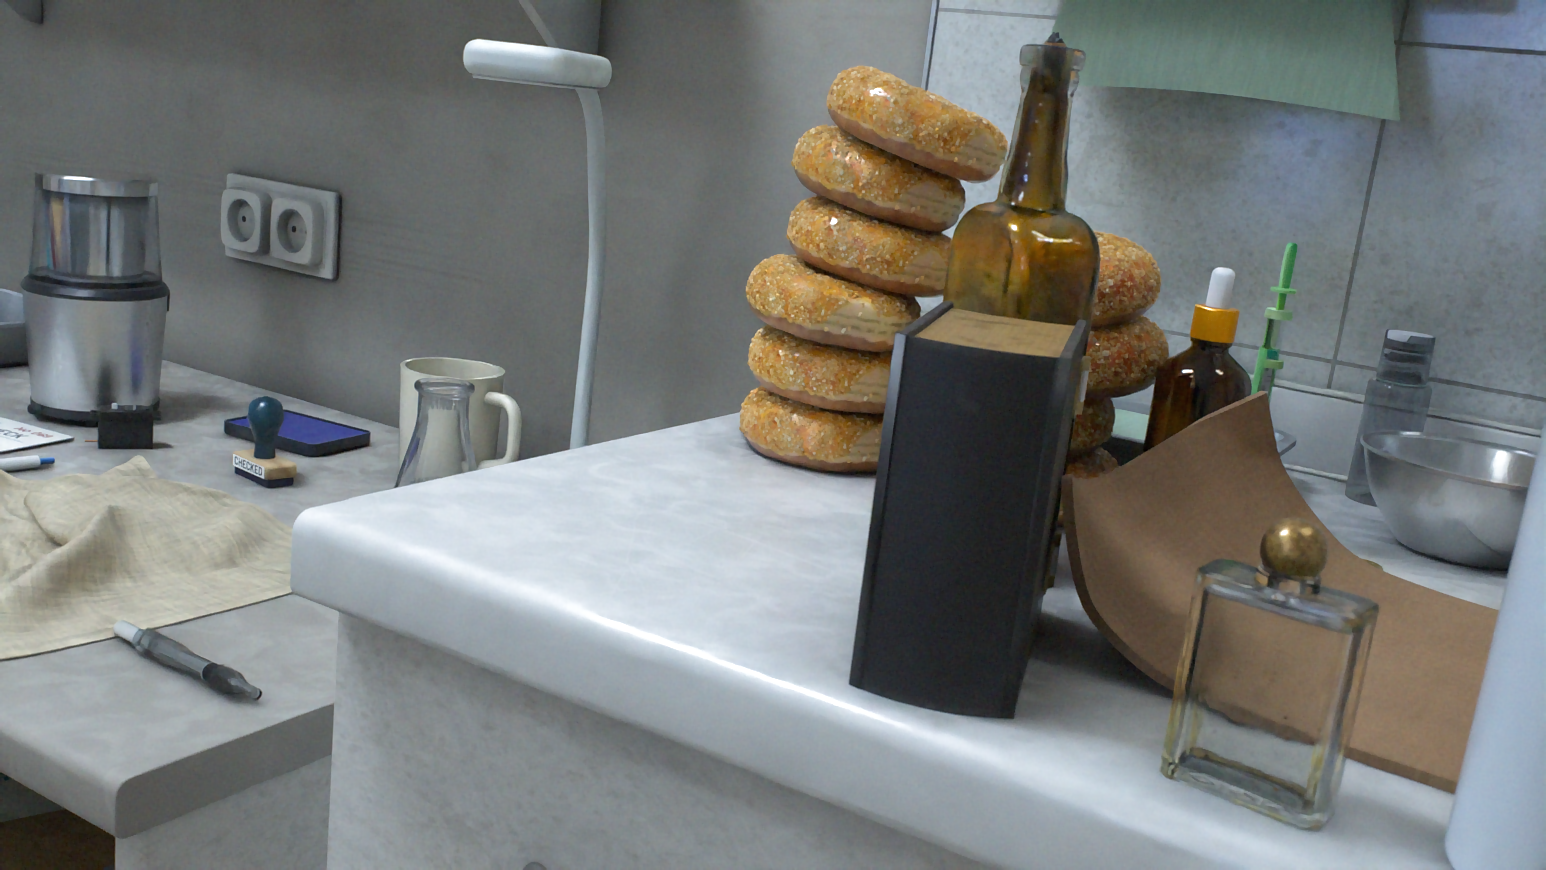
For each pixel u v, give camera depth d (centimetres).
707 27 109.9
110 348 118.8
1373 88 79.3
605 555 58.8
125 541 88.5
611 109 115.7
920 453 45.7
